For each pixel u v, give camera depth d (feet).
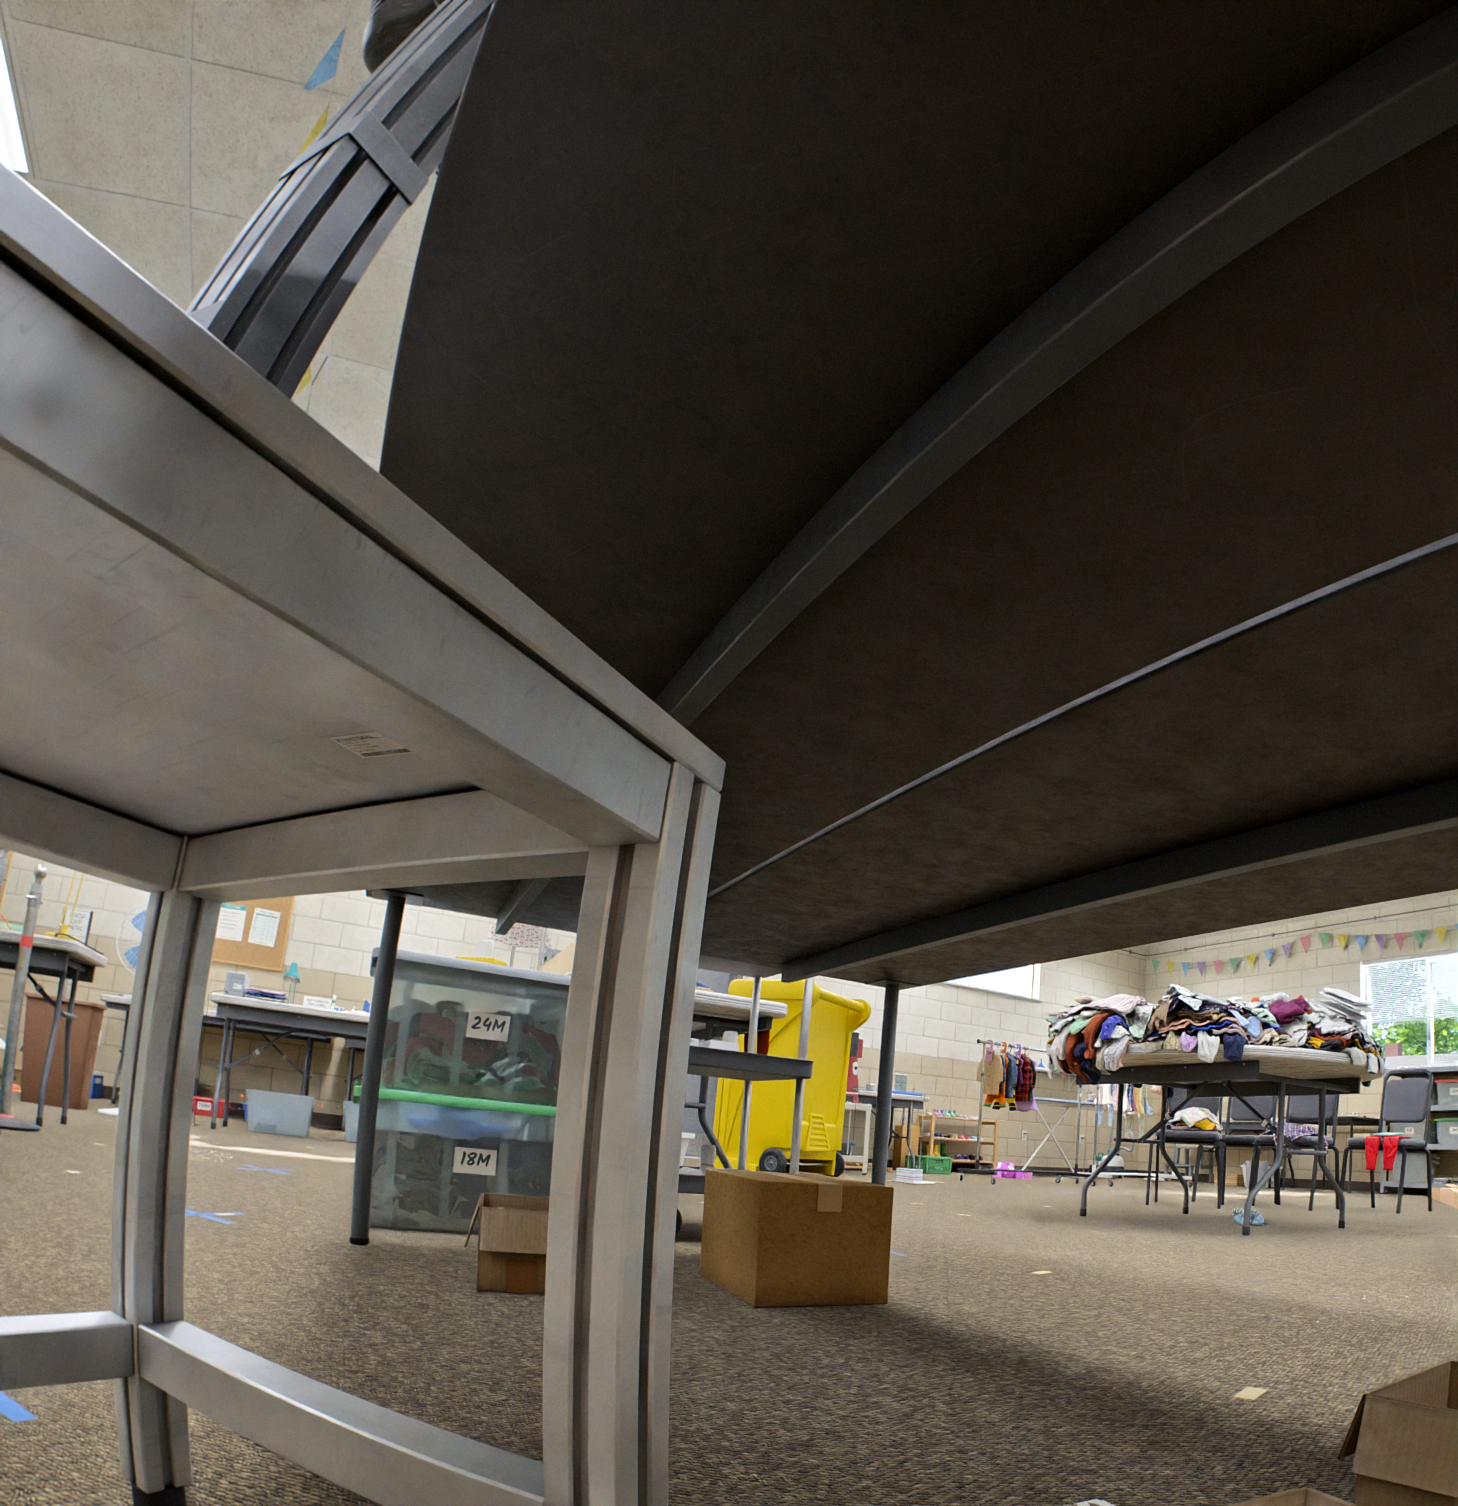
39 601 0.599
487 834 1.232
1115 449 1.555
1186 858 3.854
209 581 0.488
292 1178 7.700
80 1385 1.708
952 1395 3.382
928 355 1.332
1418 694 2.369
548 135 0.815
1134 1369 3.959
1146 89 0.802
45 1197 3.935
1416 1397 2.296
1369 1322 5.181
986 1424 3.029
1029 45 0.745
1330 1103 18.666
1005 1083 24.752
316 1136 14.926
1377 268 1.050
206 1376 1.230
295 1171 8.374
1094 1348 4.383
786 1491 2.248
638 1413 1.123
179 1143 1.444
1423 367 1.234
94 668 0.763
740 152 0.902
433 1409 2.398
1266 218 0.885
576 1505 1.051
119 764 1.060
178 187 4.467
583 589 2.043
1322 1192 27.373
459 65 0.972
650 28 0.676
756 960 6.982
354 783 1.226
